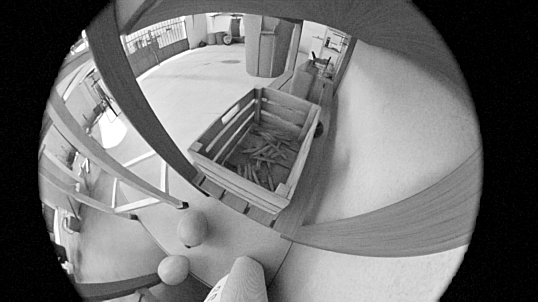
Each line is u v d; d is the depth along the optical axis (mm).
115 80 77
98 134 865
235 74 1350
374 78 281
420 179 82
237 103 368
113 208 330
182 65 1773
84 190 385
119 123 938
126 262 335
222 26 2437
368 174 240
